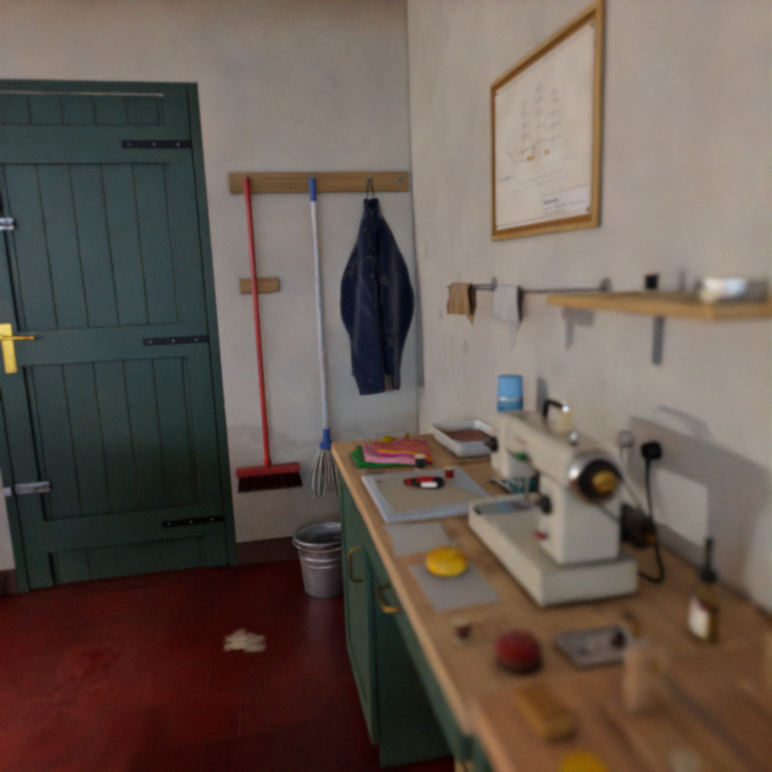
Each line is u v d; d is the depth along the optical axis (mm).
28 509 2656
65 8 2379
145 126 2503
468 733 764
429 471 1617
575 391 1471
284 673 2091
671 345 1121
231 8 2492
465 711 760
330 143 2653
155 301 2638
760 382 929
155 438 2732
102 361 2617
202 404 2729
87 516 2714
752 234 923
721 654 784
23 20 2358
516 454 1085
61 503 2698
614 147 1247
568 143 1403
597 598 991
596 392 1380
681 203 1068
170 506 2794
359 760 1707
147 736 1826
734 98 938
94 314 2599
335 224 2713
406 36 2643
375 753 1730
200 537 2845
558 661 849
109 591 2685
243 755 1741
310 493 2814
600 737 655
